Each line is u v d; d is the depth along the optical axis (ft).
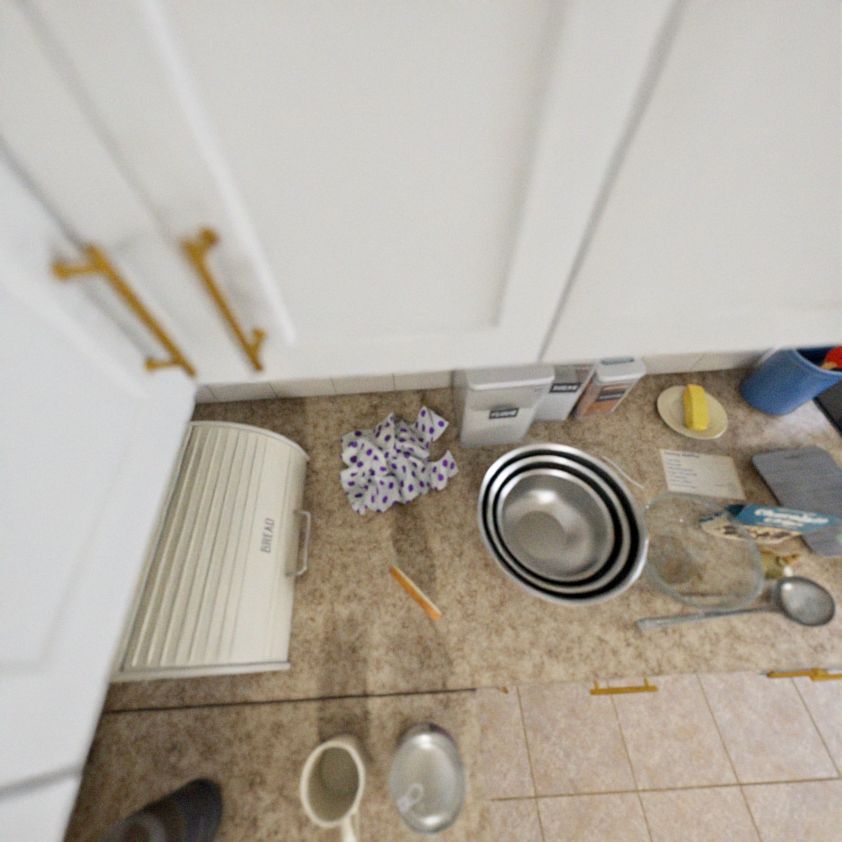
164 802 1.593
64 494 0.827
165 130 0.701
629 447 2.802
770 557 2.289
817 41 0.664
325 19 0.609
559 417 2.924
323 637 2.212
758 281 1.107
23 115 0.676
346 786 1.843
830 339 1.305
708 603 2.232
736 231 0.967
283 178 0.805
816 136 0.791
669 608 2.226
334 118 0.720
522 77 0.684
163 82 0.644
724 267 1.059
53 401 0.816
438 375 3.013
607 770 4.054
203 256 0.813
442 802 1.603
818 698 4.313
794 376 2.609
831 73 0.703
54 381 0.821
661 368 3.091
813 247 1.019
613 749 4.143
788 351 2.599
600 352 1.299
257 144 0.750
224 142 0.744
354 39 0.630
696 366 3.094
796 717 4.230
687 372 3.156
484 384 2.187
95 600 0.858
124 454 0.992
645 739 4.178
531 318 1.148
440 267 1.010
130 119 0.684
